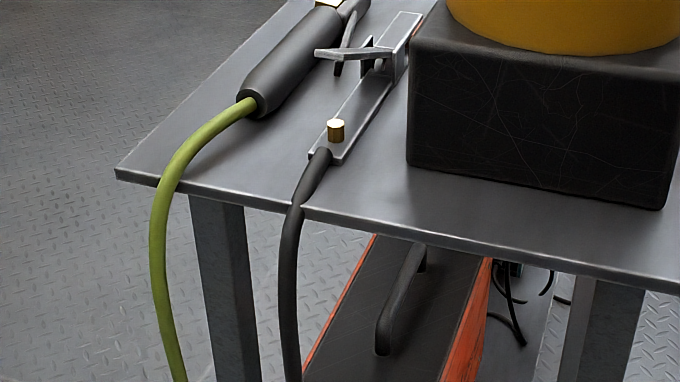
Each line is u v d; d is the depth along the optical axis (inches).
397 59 24.40
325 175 21.19
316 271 66.38
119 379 57.64
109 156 80.88
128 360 59.07
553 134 19.39
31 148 82.42
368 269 40.51
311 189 20.49
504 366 47.28
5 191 76.48
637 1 17.77
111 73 95.12
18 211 73.90
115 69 95.91
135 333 61.23
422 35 19.48
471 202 20.11
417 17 26.72
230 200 20.89
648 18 18.15
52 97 90.85
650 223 19.28
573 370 47.31
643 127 18.51
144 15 108.23
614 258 18.30
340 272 66.22
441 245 19.31
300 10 29.67
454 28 19.76
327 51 20.44
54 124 86.12
